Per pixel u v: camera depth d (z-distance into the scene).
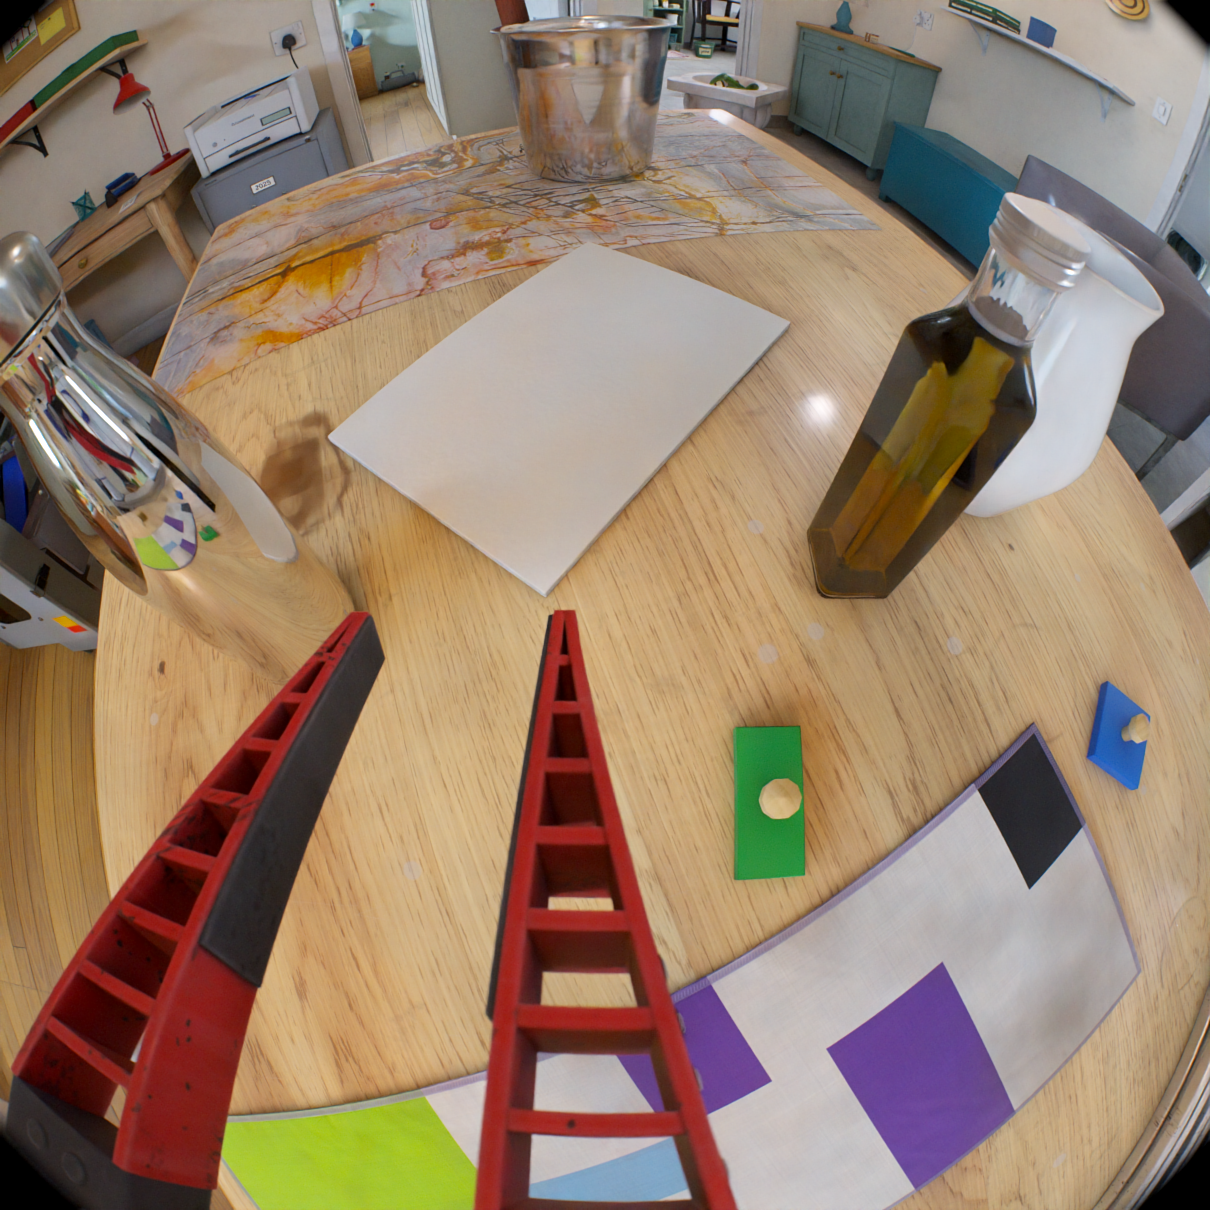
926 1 1.172
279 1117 0.158
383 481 0.329
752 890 0.226
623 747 0.257
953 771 0.243
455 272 0.431
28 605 0.666
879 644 0.276
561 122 0.432
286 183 1.183
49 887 0.781
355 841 0.237
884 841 0.231
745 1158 0.158
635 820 0.242
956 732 0.252
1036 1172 0.109
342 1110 0.167
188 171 1.094
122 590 0.301
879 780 0.245
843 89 1.853
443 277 0.428
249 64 0.958
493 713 0.265
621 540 0.306
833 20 1.764
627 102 0.415
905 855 0.224
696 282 0.404
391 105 3.158
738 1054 0.187
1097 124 0.915
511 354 0.366
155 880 0.051
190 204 1.329
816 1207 0.135
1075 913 0.195
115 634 0.286
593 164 0.483
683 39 3.780
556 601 0.291
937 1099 0.159
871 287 0.423
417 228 0.480
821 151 2.335
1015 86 1.157
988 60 1.173
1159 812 0.213
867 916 0.213
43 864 0.807
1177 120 0.521
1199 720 0.235
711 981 0.205
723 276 0.421
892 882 0.219
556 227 0.462
